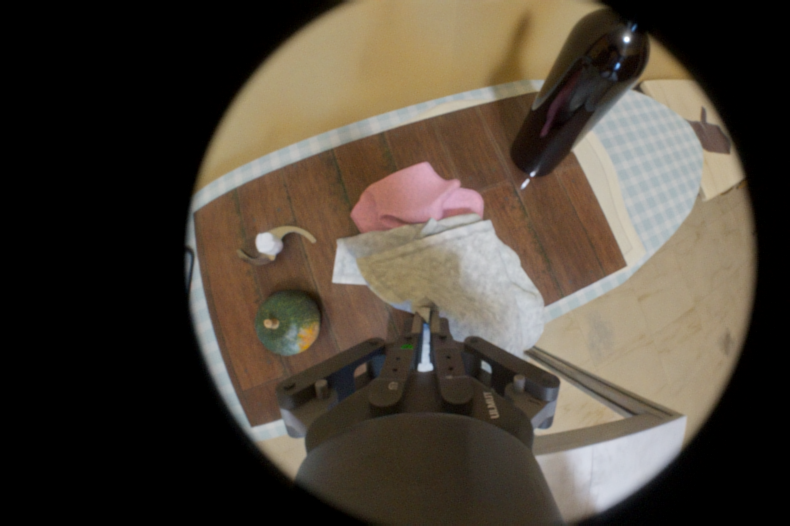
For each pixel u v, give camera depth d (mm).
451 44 304
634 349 1274
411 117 351
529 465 55
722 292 1422
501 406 94
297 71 247
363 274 226
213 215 290
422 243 268
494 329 245
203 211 288
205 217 287
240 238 292
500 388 124
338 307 298
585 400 1197
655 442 320
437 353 119
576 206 362
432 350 145
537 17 300
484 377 140
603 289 352
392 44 271
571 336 1237
